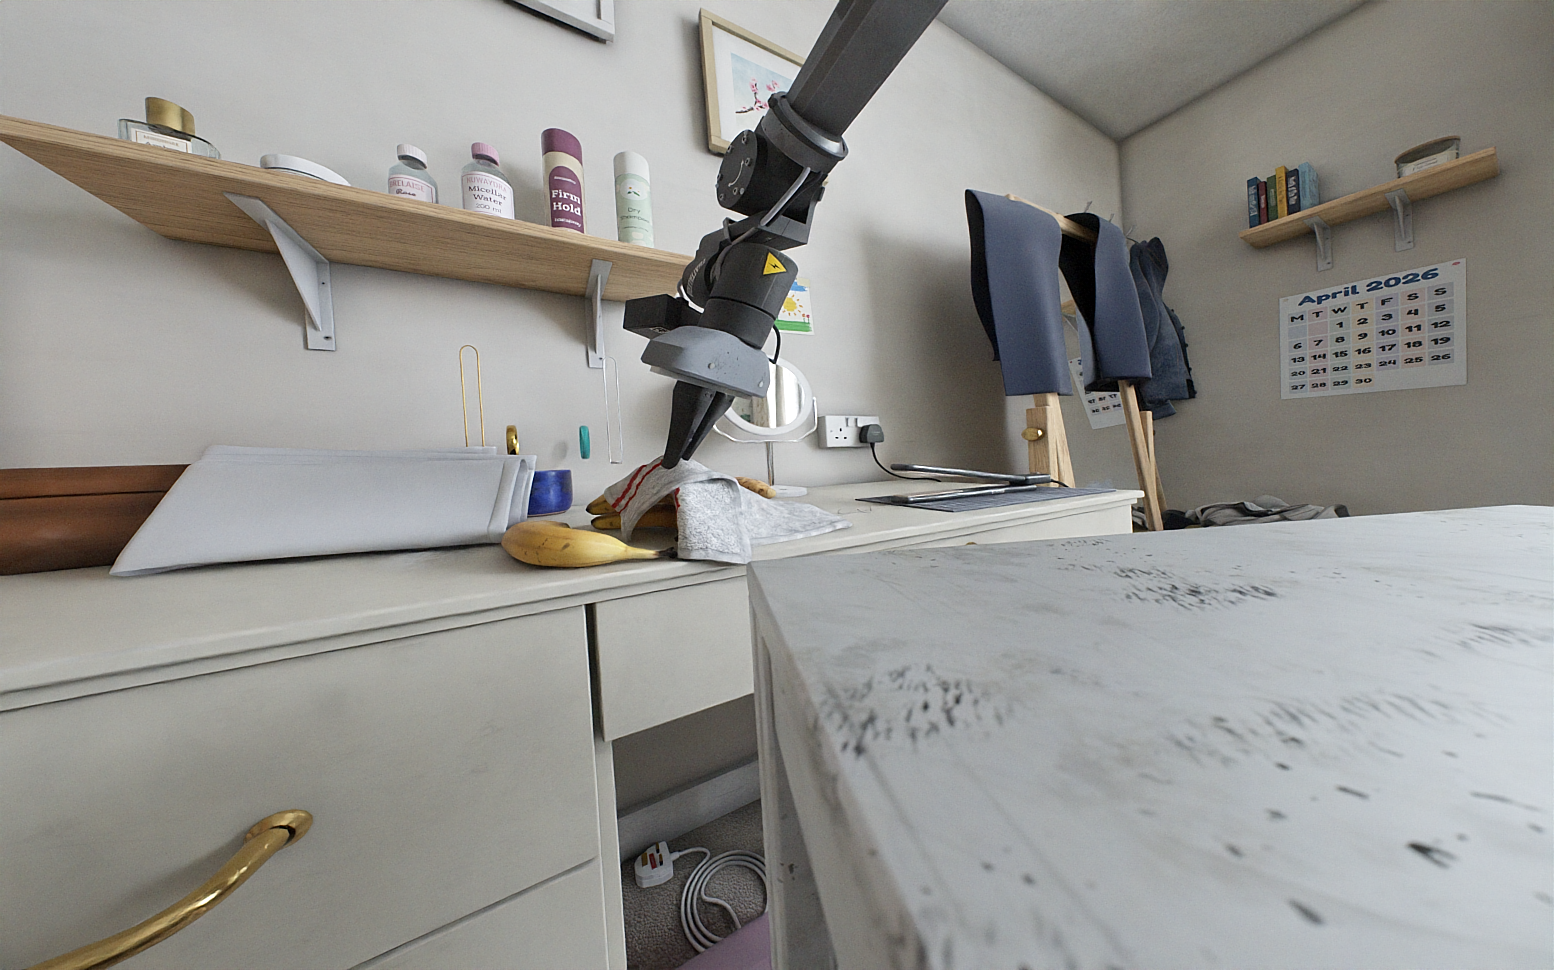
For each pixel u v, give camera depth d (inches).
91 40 17.05
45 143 12.58
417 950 7.89
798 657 3.20
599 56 26.46
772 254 11.22
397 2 21.74
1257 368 49.69
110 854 6.24
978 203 33.54
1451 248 38.73
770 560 6.24
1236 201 50.38
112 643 6.31
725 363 11.74
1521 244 35.97
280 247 17.26
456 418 22.51
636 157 22.77
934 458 40.26
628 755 26.27
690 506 11.31
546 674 9.01
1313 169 43.91
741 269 11.33
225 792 6.80
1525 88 35.45
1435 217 39.33
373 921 7.60
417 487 12.99
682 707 10.41
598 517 15.27
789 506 15.16
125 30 17.47
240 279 18.86
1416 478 40.99
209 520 11.37
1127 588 4.47
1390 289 41.60
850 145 36.18
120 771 6.30
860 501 21.55
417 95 22.05
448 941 8.11
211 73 18.59
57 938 6.00
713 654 10.83
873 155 37.43
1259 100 48.34
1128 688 2.64
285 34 19.74
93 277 16.93
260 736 6.99
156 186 14.60
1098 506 19.98
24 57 16.27
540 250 19.89
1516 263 36.20
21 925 5.87
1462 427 38.78
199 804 6.66
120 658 6.04
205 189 14.84
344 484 12.57
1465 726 2.19
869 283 36.83
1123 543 6.51
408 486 12.95
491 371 23.31
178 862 6.55
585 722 9.35
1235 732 2.21
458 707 8.27
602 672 9.55
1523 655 2.86
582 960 9.21
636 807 26.15
